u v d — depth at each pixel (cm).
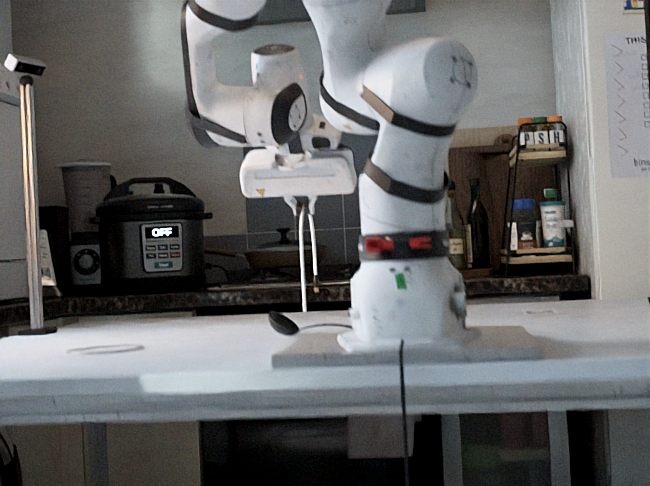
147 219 280.4
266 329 188.7
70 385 125.4
